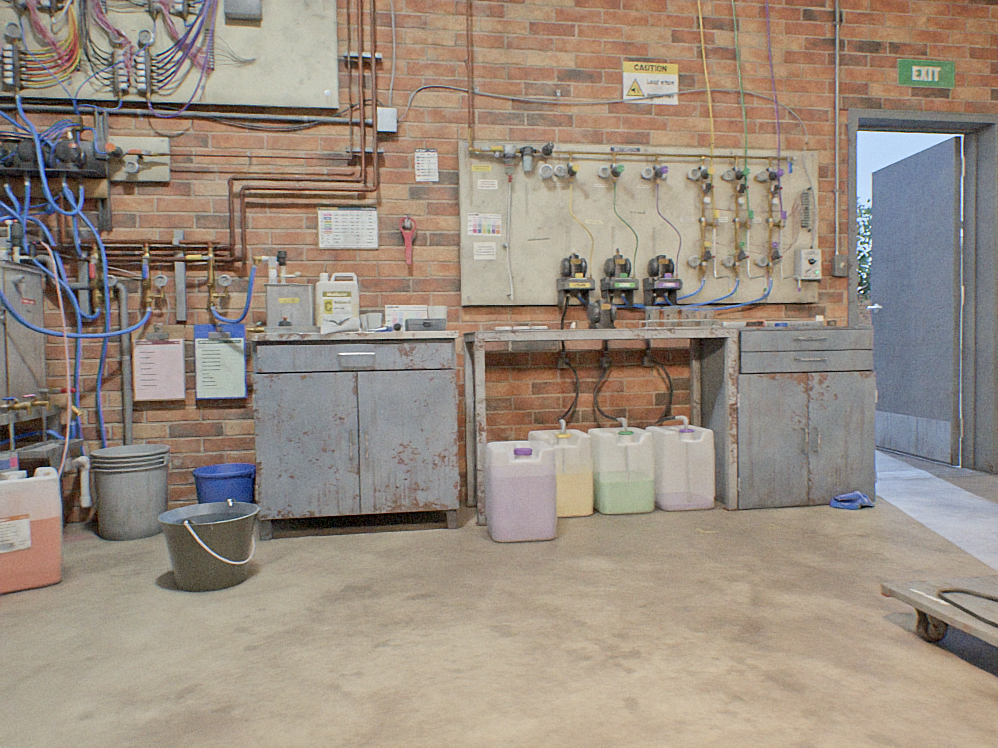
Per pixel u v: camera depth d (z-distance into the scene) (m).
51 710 1.516
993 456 3.958
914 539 2.699
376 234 3.375
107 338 3.107
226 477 2.982
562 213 3.479
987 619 1.562
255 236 3.293
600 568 2.416
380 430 2.882
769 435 3.230
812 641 1.796
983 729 1.377
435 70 3.401
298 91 3.258
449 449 2.930
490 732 1.398
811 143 3.730
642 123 3.577
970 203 4.051
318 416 2.840
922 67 3.816
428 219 3.419
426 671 1.668
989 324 3.961
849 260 3.775
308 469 2.841
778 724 1.409
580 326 3.560
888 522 2.958
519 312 3.507
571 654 1.746
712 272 3.616
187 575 2.240
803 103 3.715
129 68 3.068
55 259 3.127
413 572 2.409
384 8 3.353
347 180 3.266
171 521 2.373
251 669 1.695
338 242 3.348
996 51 3.890
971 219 4.047
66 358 2.895
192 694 1.576
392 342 2.898
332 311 3.067
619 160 3.517
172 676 1.665
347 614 2.036
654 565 2.438
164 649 1.818
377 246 3.378
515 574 2.368
